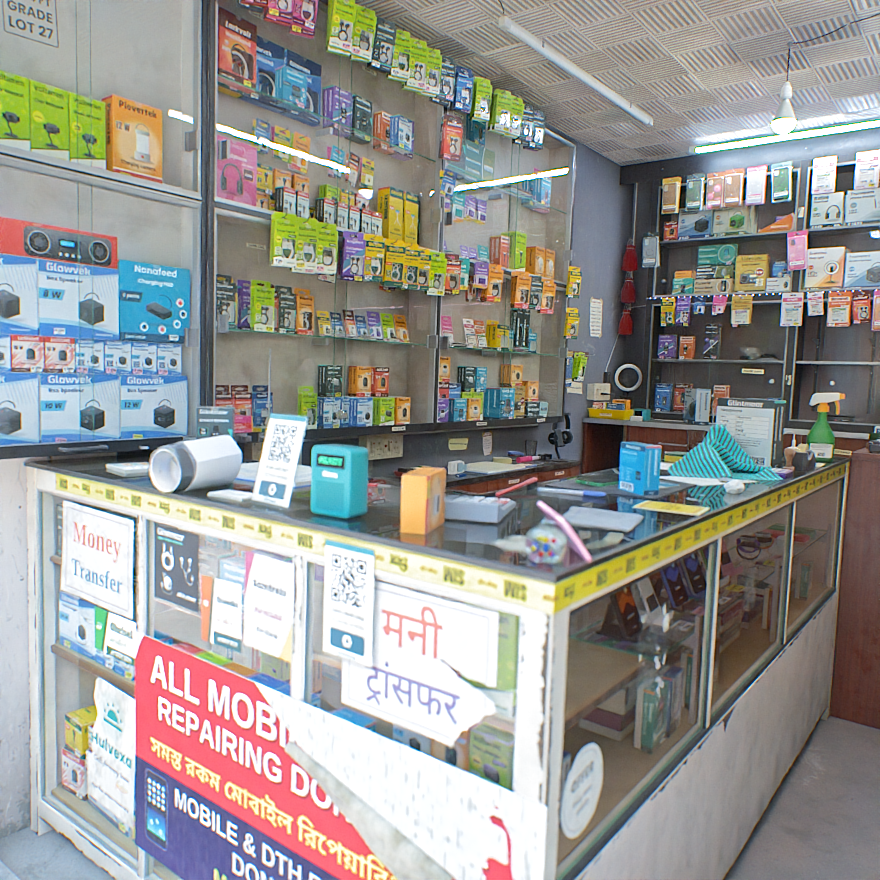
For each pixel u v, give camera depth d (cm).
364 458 125.3
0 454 168.1
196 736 142.5
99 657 166.5
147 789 154.1
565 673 98.5
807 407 403.1
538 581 95.4
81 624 178.7
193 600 143.6
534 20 264.1
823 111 342.3
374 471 290.3
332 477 124.5
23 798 188.4
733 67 298.0
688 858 148.3
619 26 266.6
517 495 154.9
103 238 186.7
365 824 114.2
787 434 387.7
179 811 147.3
